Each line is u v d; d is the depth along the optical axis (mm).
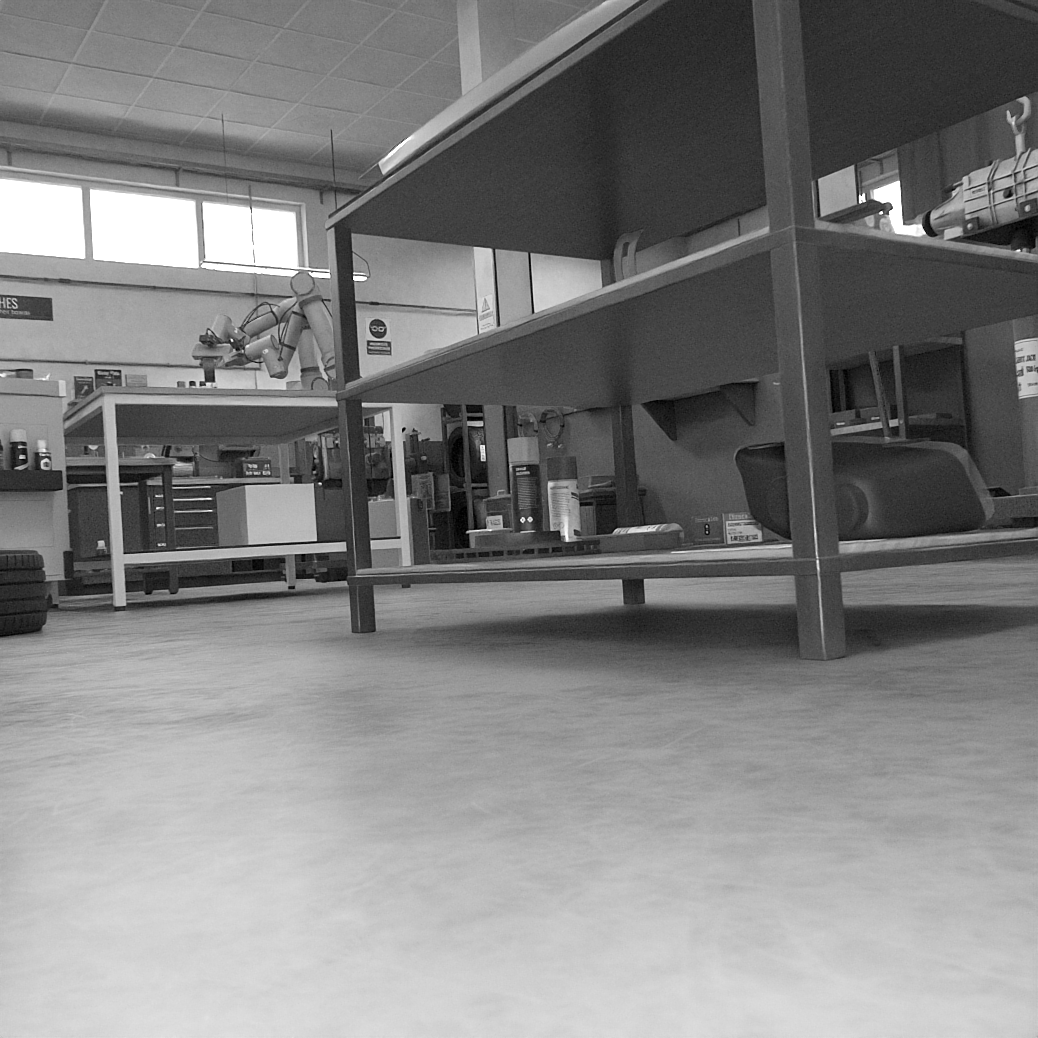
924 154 6503
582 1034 315
